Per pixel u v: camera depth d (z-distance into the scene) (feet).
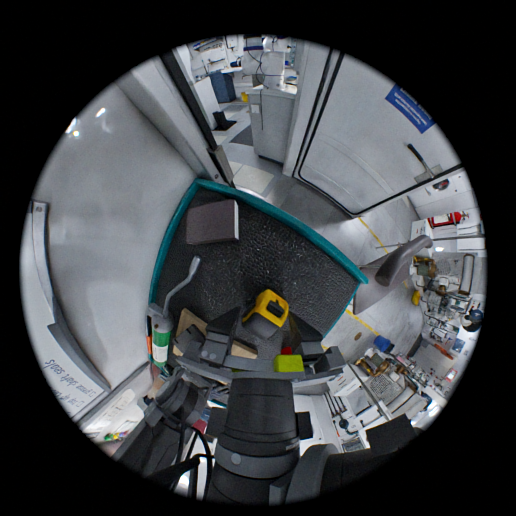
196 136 0.244
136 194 0.283
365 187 1.677
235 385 0.171
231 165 3.515
